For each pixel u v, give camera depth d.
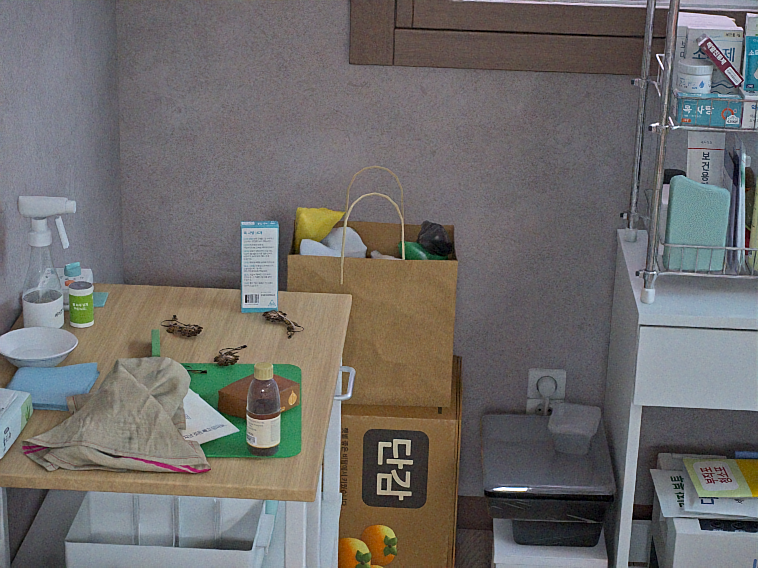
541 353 3.203
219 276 3.182
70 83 2.678
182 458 1.946
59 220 2.276
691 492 2.769
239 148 3.091
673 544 2.709
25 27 2.383
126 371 2.060
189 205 3.136
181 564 2.271
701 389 2.578
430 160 3.080
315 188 3.111
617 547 2.715
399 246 2.994
